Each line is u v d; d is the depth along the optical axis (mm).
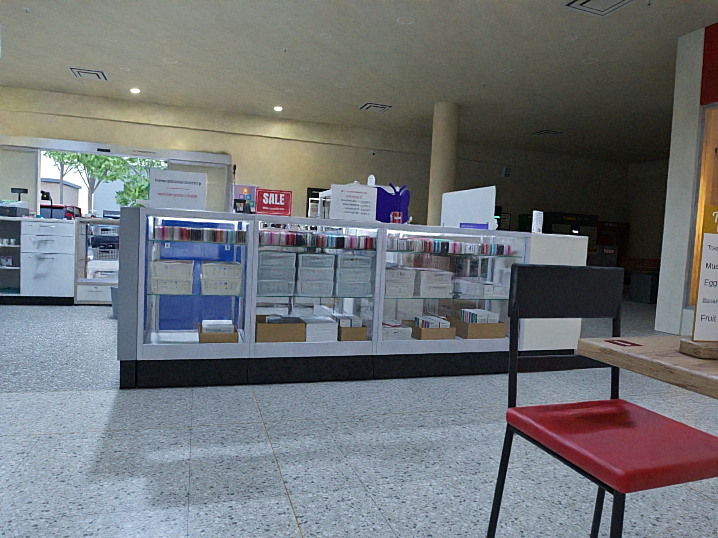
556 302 1301
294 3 5239
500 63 6663
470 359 3305
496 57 6456
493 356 3361
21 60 7431
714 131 5299
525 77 7156
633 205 13660
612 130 9950
